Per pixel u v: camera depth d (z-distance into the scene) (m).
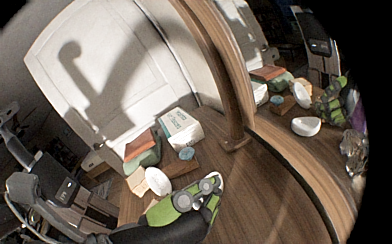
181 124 0.387
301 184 0.137
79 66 0.500
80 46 0.421
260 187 0.184
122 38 0.462
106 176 2.510
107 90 0.637
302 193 0.114
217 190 0.132
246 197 0.190
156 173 0.310
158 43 0.515
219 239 0.162
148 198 0.325
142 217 0.099
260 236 0.124
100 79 0.587
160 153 0.452
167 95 0.719
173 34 0.366
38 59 0.347
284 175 0.163
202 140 0.385
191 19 0.116
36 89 1.358
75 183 0.392
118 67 0.568
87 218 0.502
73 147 4.171
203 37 0.137
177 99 0.743
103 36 0.425
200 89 0.571
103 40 0.442
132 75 0.614
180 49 0.436
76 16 0.264
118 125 0.786
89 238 0.070
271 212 0.139
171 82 0.672
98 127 0.775
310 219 0.073
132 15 0.372
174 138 0.367
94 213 0.558
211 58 0.164
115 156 0.933
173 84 0.681
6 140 0.167
